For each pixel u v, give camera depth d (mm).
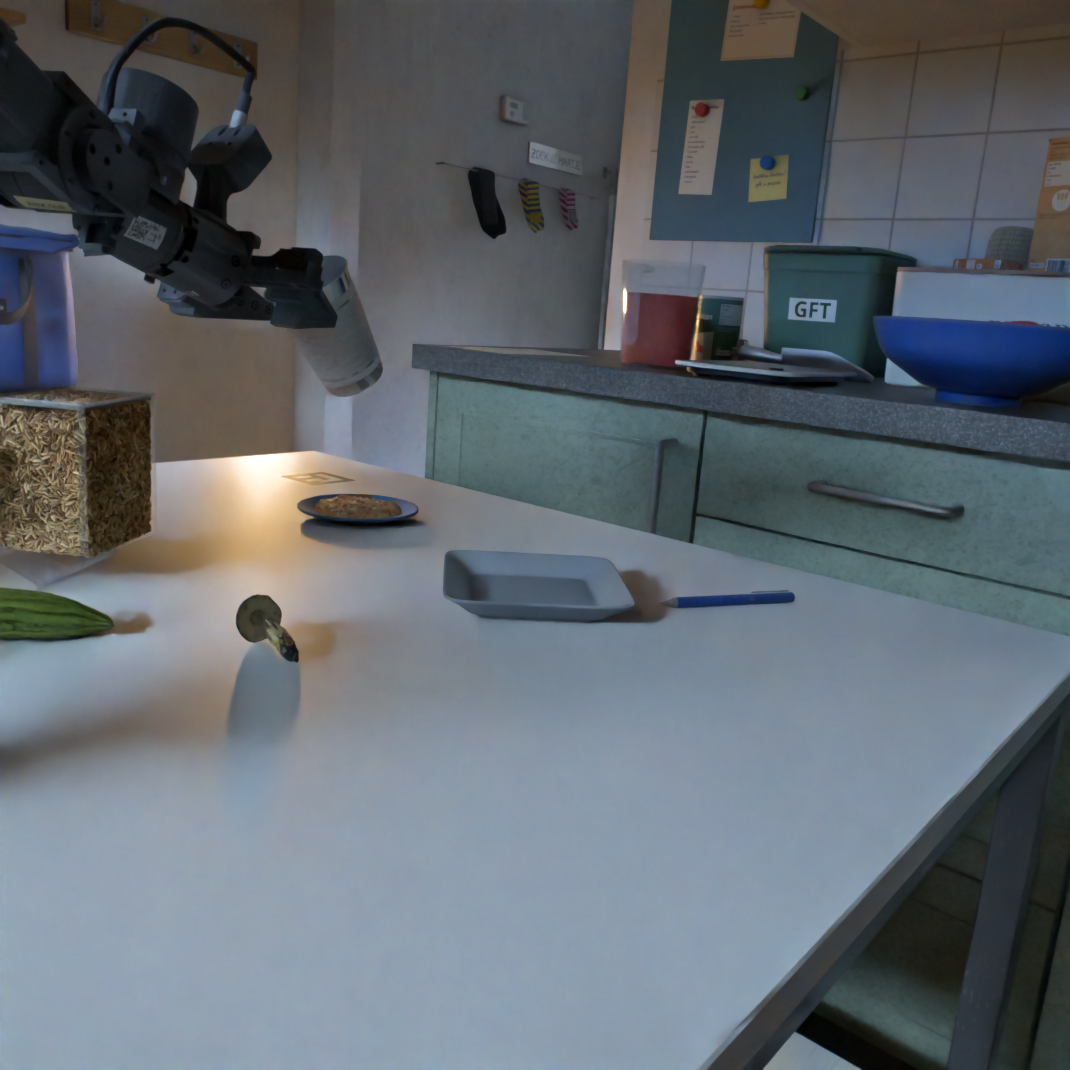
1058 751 864
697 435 1242
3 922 378
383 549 980
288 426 2766
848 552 1129
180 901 399
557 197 3467
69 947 367
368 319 2914
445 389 1532
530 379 1362
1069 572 979
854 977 1187
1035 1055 1057
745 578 976
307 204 2614
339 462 1464
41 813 456
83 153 543
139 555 892
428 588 859
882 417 1044
